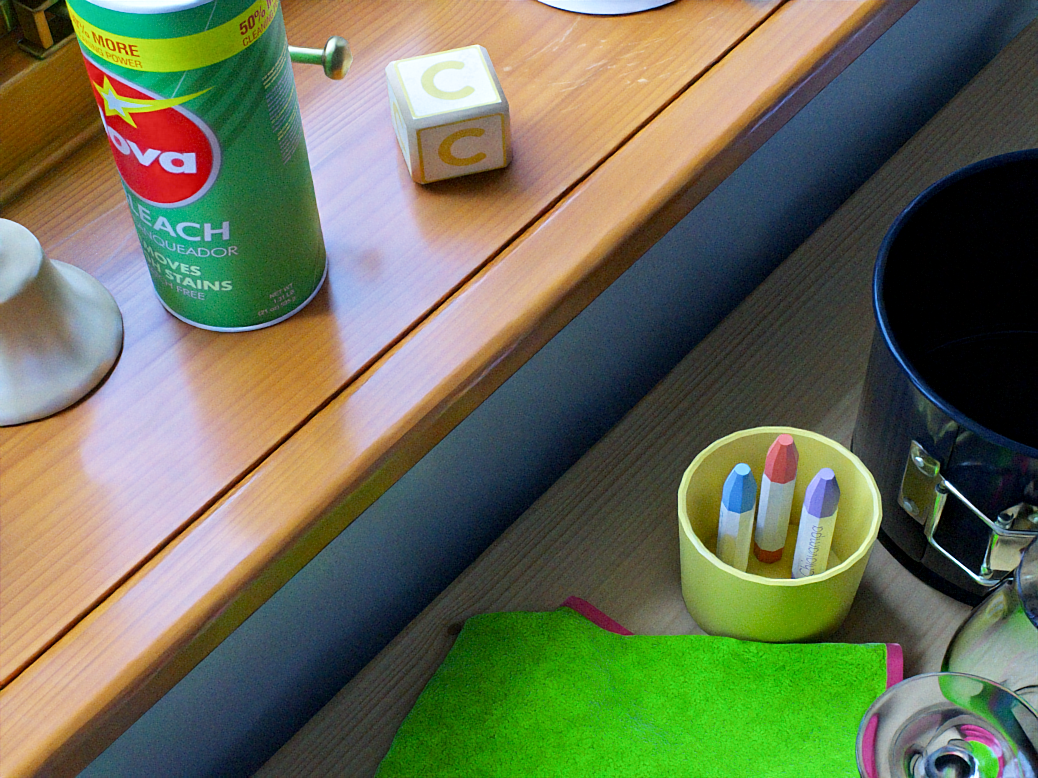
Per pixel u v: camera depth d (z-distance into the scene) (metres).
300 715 0.902
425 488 0.869
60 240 0.797
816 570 0.847
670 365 1.023
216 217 0.709
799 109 0.861
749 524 0.822
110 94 0.666
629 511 0.902
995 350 0.950
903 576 0.879
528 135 0.825
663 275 0.946
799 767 0.816
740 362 0.950
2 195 0.804
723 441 0.833
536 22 0.865
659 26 0.862
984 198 0.858
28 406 0.739
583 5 0.864
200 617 0.696
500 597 0.877
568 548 0.891
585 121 0.829
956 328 0.940
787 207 1.027
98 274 0.786
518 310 0.771
